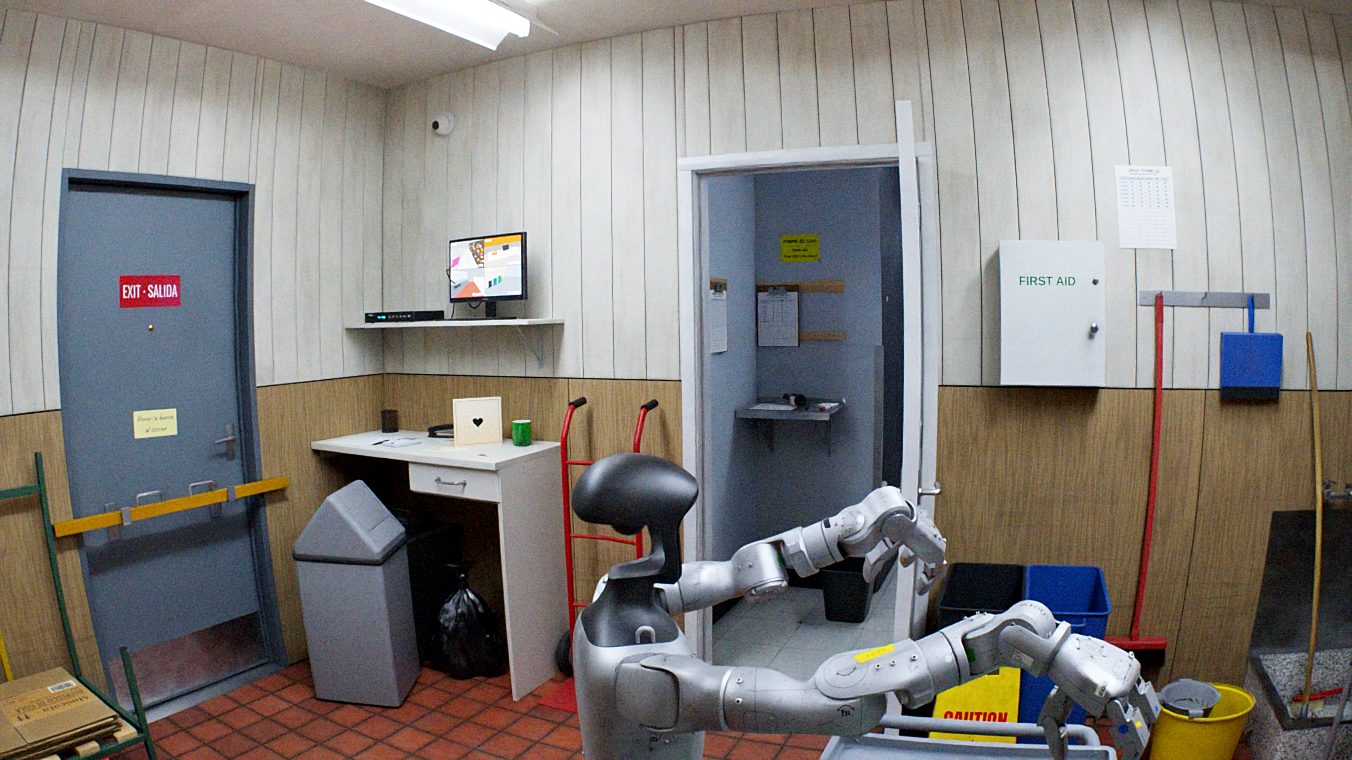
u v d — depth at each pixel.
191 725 2.433
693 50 2.996
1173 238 2.311
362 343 3.609
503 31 2.778
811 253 4.187
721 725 0.729
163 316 2.678
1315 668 2.047
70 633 2.079
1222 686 2.038
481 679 3.157
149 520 2.596
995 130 2.554
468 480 2.961
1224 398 2.226
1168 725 1.961
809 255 4.192
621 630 0.862
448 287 3.548
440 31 2.929
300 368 3.259
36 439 2.068
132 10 2.140
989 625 0.698
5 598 1.882
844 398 4.165
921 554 1.060
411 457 3.050
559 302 3.309
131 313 2.535
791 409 3.966
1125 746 0.572
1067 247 2.349
